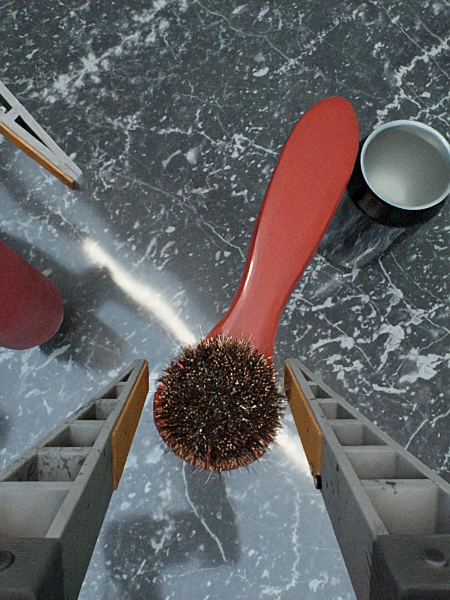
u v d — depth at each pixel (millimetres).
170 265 392
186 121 421
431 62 444
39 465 118
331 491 120
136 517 351
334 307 390
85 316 381
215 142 418
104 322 380
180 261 394
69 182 168
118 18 441
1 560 80
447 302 395
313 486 360
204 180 410
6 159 407
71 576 93
